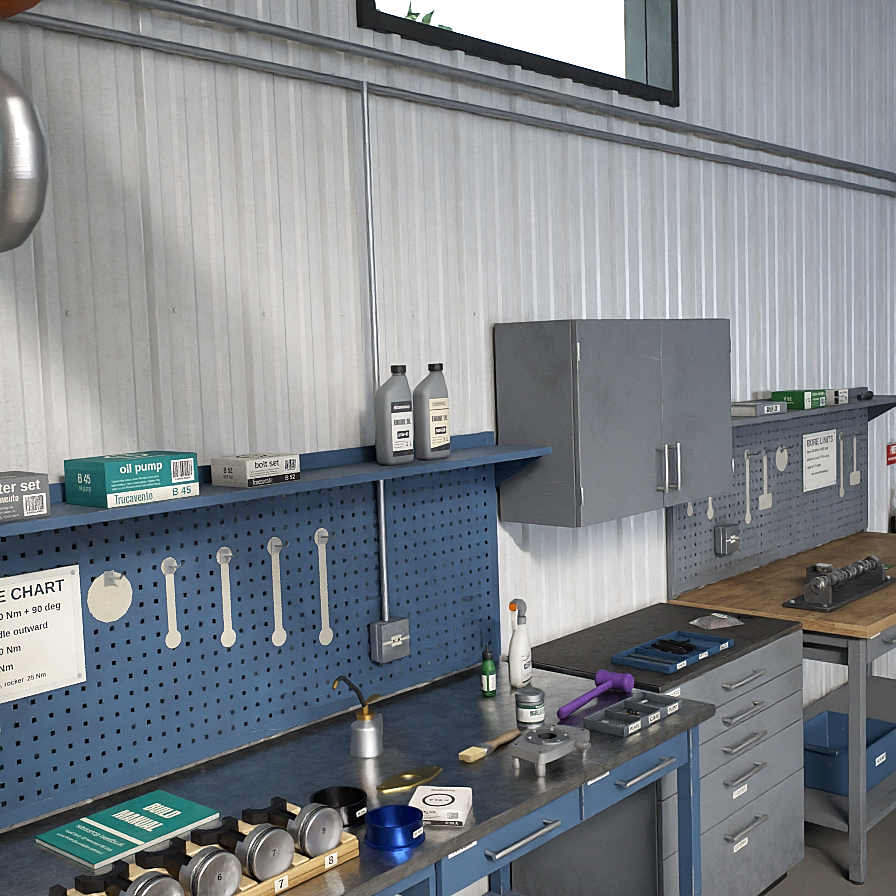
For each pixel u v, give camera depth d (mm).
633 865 3262
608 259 3904
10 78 606
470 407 3363
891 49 5680
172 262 2607
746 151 4592
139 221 2539
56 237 2392
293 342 2880
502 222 3466
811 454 5013
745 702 3528
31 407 2364
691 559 4281
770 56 4732
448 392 3309
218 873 1931
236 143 2720
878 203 5621
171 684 2579
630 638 3675
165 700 2568
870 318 5576
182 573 2591
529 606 3613
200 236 2661
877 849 4111
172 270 2607
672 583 4200
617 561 4001
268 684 2832
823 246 5153
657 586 4206
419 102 3181
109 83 2466
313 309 2926
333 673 2947
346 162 2988
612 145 3874
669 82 4135
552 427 3317
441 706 3042
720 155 4449
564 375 3272
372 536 3035
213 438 2707
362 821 2299
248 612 2735
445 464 2928
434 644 3231
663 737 2789
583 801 2605
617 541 3994
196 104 2641
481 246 3397
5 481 2082
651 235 4096
